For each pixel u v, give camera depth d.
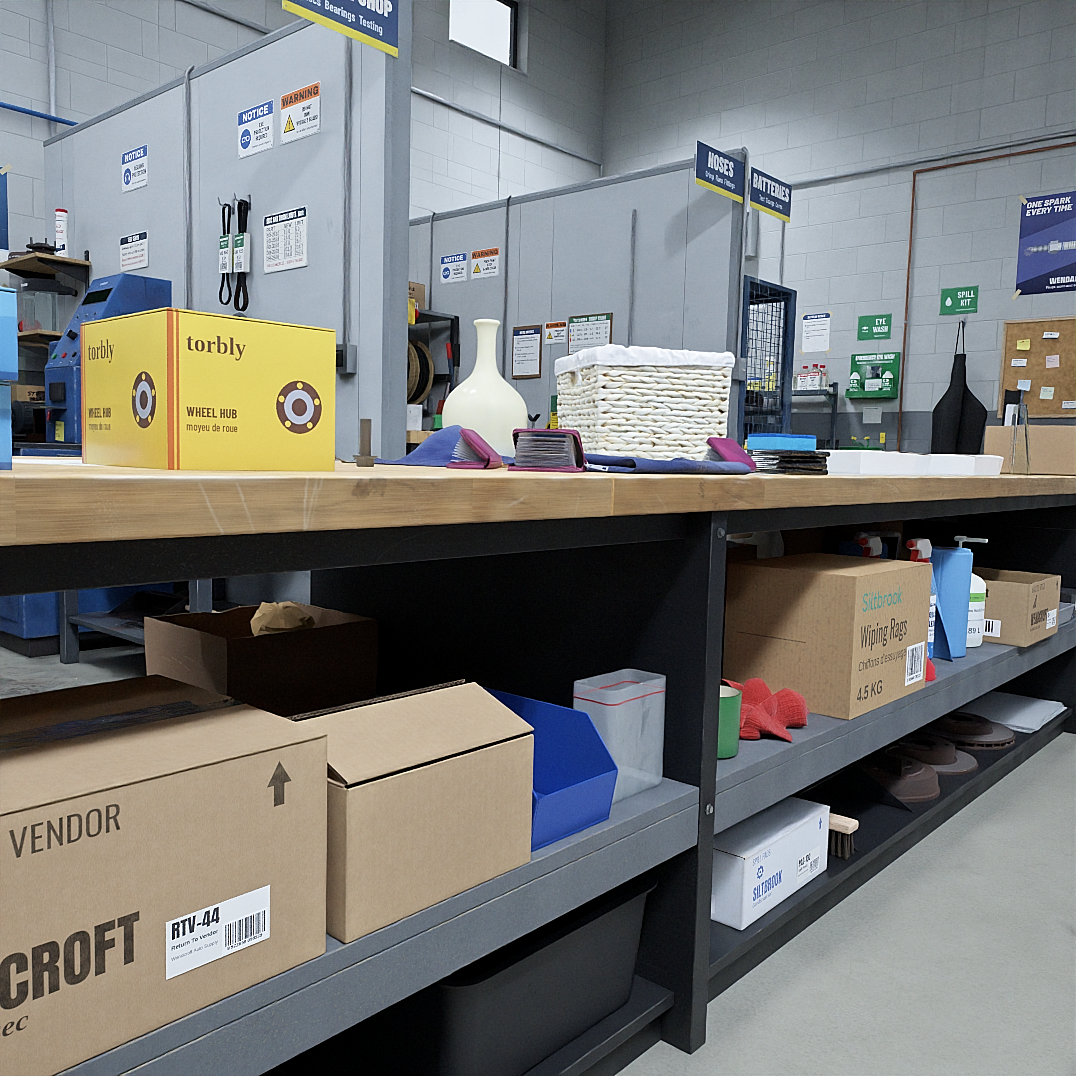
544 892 1.072
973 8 6.464
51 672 3.477
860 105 6.996
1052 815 2.303
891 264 6.899
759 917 1.574
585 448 1.726
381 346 3.366
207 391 0.890
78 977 0.685
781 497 1.393
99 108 5.300
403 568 1.693
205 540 0.774
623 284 5.477
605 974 1.261
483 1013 1.081
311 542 0.850
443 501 0.897
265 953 0.802
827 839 1.763
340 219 3.483
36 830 0.656
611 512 1.095
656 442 1.679
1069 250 6.148
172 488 0.697
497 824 1.005
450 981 1.050
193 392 0.880
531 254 5.924
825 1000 1.485
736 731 1.435
